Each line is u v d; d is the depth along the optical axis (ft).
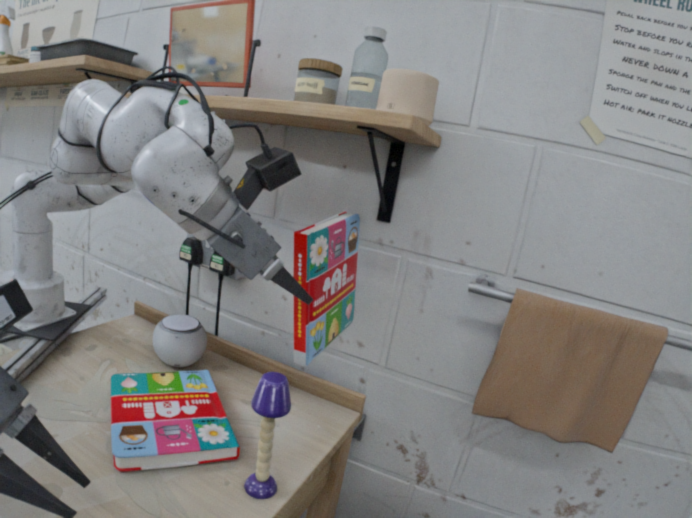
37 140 3.690
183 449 1.556
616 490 2.019
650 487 1.935
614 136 1.812
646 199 1.799
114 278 3.375
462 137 2.114
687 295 1.769
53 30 3.399
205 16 2.177
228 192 1.525
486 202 2.119
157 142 1.348
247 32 2.111
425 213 2.253
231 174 2.711
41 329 2.118
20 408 1.022
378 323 2.458
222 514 1.382
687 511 1.865
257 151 2.607
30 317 2.102
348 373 2.586
